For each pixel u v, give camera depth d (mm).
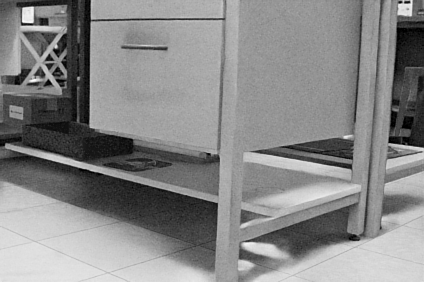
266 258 1521
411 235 1752
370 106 1627
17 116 2369
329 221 1876
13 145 2079
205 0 1216
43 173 2410
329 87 1526
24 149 2033
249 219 1870
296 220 1432
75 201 2001
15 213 1828
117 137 1938
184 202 2047
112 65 1425
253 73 1287
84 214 1853
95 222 1774
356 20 1586
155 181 1616
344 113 1600
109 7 1413
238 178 1235
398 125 3717
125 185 2261
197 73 1249
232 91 1197
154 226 1759
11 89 4774
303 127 1460
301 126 1452
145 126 1369
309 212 1471
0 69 3944
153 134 1354
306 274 1418
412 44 4288
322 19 1462
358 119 1638
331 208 1550
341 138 2406
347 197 1608
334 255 1559
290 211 1401
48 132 1968
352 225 1680
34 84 6330
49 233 1651
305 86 1443
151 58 1335
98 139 1882
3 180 2258
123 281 1335
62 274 1359
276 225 1371
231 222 1237
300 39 1402
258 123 1323
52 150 1962
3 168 2473
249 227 1295
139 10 1346
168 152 1955
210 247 1591
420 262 1520
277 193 1522
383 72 1642
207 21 1218
